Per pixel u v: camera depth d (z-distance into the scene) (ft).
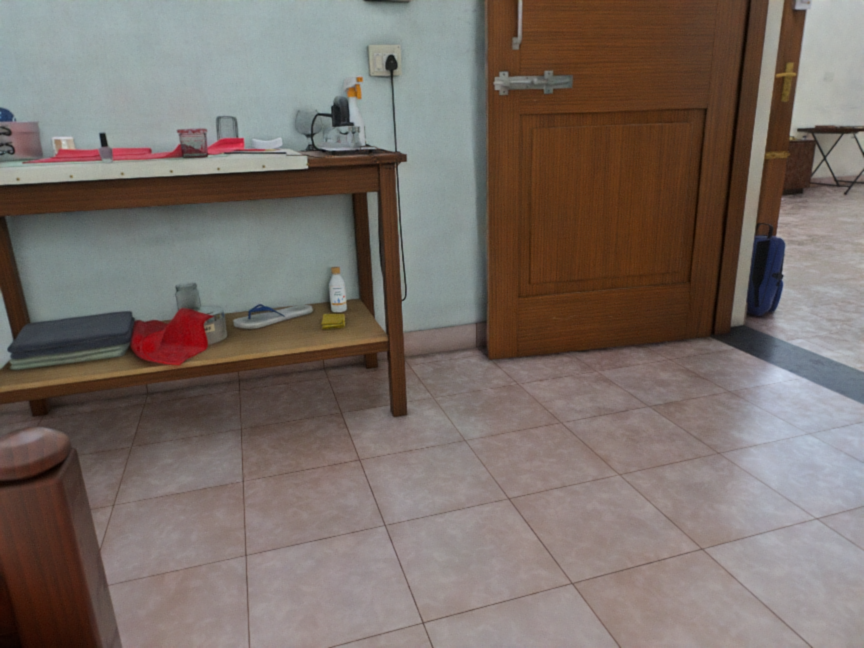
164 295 6.906
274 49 6.544
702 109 7.319
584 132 7.097
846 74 22.323
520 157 7.059
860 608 3.744
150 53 6.222
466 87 7.255
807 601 3.810
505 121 6.872
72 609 1.825
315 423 6.272
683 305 8.005
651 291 7.853
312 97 6.787
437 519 4.706
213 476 5.384
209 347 5.957
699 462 5.351
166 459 5.685
